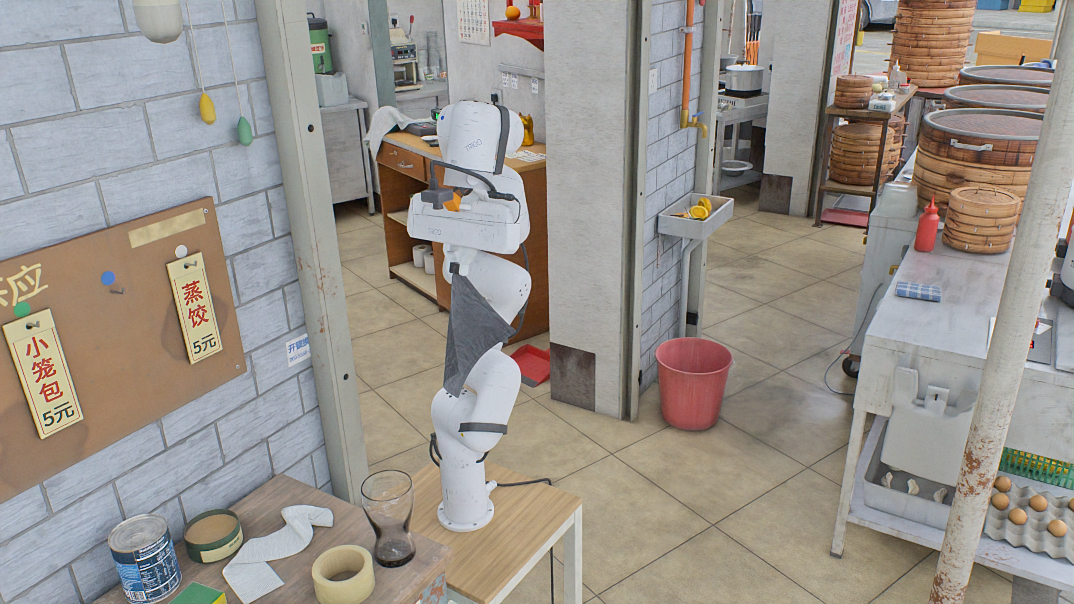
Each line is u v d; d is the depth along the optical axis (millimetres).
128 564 1238
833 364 3532
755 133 5912
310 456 1685
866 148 4937
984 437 1829
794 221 5301
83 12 1113
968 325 2165
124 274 1229
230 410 1476
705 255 3528
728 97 5476
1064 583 2098
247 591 1291
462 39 4195
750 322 3936
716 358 3162
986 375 1791
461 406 1583
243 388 1492
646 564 2433
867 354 2151
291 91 1384
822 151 5184
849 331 3820
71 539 1254
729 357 3066
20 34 1050
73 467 1233
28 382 1128
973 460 1865
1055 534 2227
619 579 2379
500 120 1233
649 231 3056
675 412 3067
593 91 2709
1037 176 1593
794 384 3383
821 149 5146
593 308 3042
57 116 1110
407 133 4127
